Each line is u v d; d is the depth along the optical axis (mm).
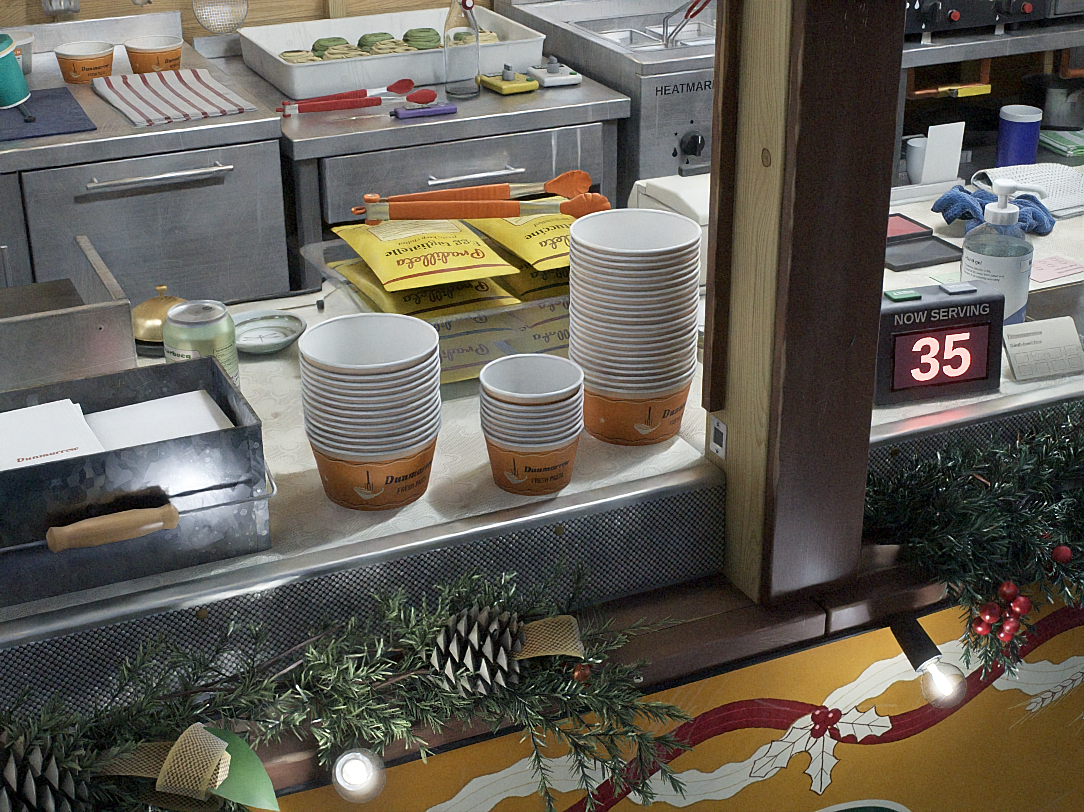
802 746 1548
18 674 1246
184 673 1305
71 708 1276
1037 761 1709
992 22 3607
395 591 1364
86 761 1175
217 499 1309
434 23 3727
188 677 1246
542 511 1405
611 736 1337
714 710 1481
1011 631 1465
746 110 1328
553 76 3355
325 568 1327
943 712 1616
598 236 1525
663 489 1445
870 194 1324
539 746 1271
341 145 3062
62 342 1472
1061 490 1557
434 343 1379
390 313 1441
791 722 1529
